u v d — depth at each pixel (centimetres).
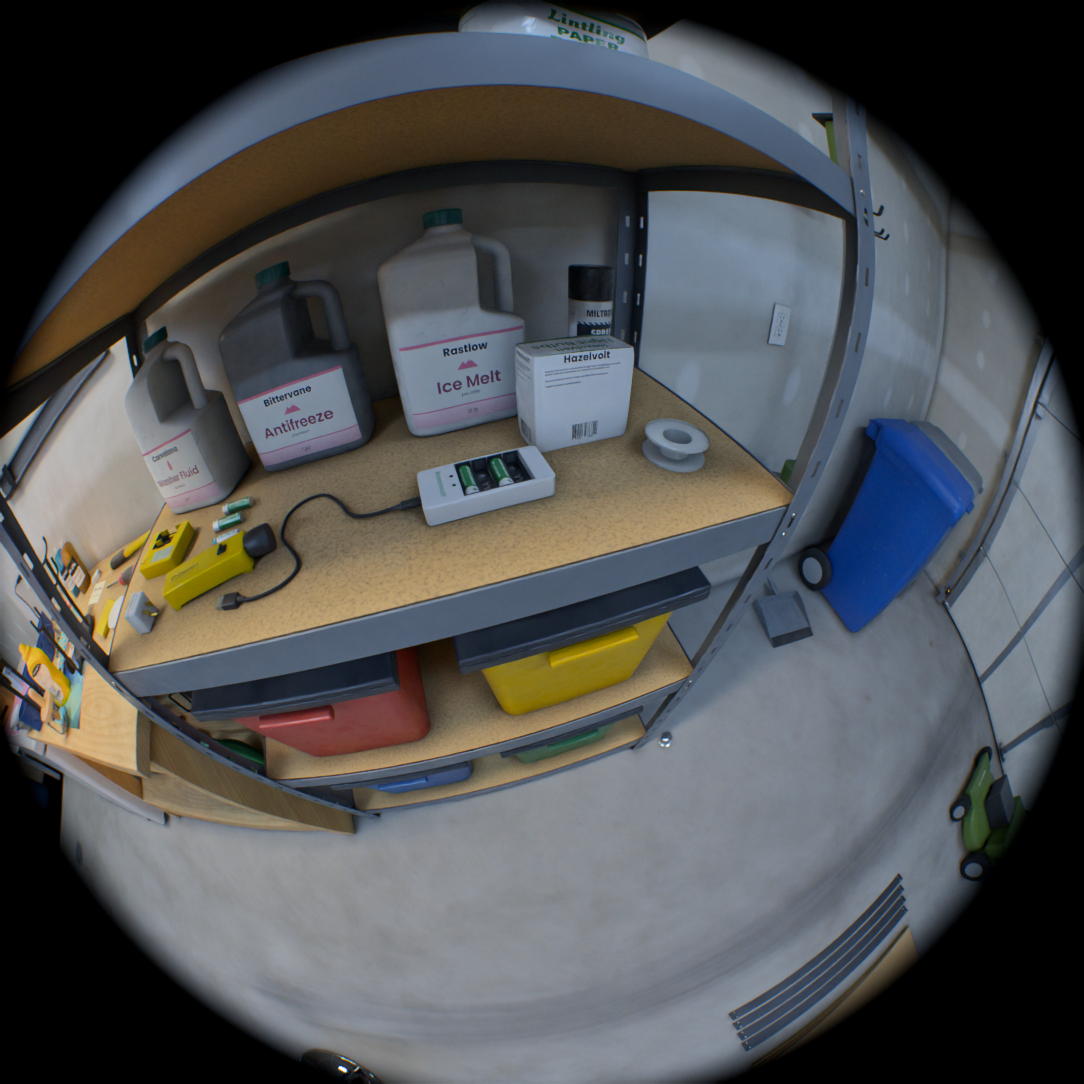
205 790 38.4
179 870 49.0
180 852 57.5
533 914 74.2
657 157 25.2
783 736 105.8
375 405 56.0
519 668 48.4
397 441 47.0
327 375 37.6
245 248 28.7
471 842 90.8
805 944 40.3
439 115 12.2
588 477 39.9
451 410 45.1
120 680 22.0
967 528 105.4
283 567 32.4
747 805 91.6
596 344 37.6
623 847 88.2
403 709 50.0
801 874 67.3
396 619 29.5
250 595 30.0
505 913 74.4
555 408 39.6
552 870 84.5
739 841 83.4
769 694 117.7
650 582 46.2
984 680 78.6
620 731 103.5
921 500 79.5
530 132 19.7
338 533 35.3
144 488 48.5
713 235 50.7
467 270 33.3
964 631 107.4
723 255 54.5
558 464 41.7
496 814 97.3
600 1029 33.2
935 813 51.4
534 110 13.2
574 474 40.3
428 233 31.5
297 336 34.6
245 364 32.3
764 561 42.7
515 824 95.0
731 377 78.7
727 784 97.9
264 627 27.6
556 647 43.2
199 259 24.4
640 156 26.3
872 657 120.0
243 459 44.2
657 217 47.2
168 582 27.5
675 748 108.8
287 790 57.6
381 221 38.1
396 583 30.8
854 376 24.2
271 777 53.9
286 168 12.2
